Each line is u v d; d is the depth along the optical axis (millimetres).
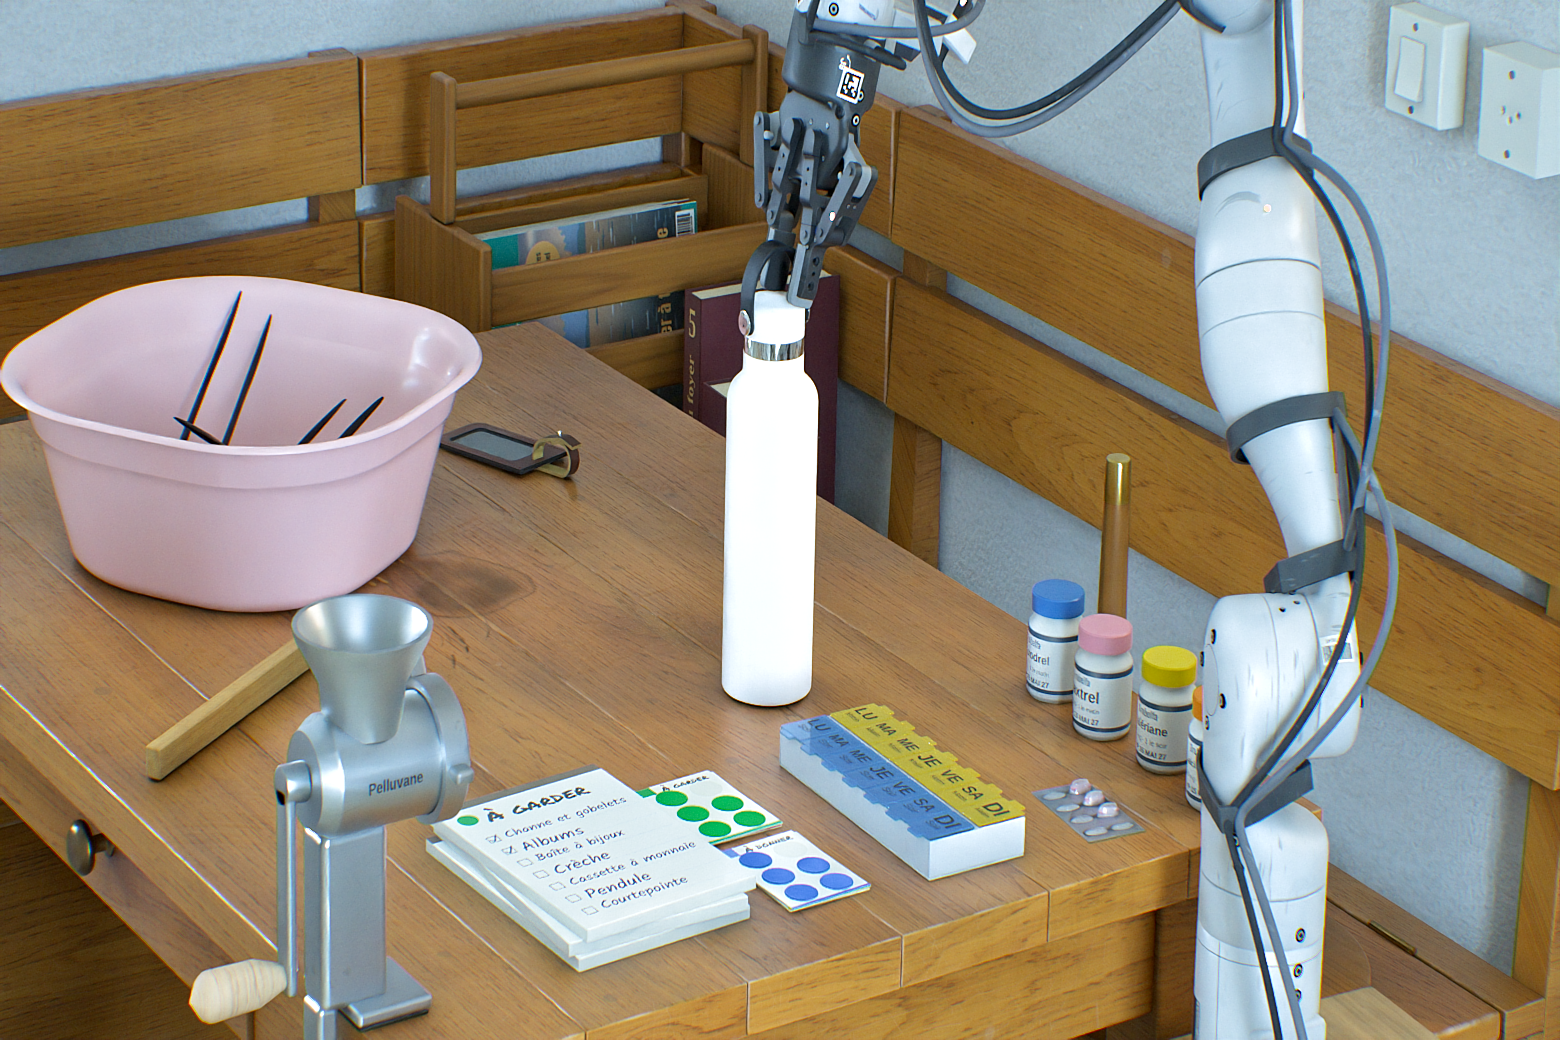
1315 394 2957
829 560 3587
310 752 2763
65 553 3544
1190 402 4077
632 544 3605
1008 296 4220
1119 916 3076
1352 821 3938
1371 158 3811
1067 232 4132
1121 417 4093
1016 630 3463
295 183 4449
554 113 4615
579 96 4629
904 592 3528
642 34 4659
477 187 4644
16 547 3552
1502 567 3723
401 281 4440
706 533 3633
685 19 4685
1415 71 3694
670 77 4692
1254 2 3024
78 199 4310
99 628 3403
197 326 3705
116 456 3399
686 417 3891
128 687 3300
